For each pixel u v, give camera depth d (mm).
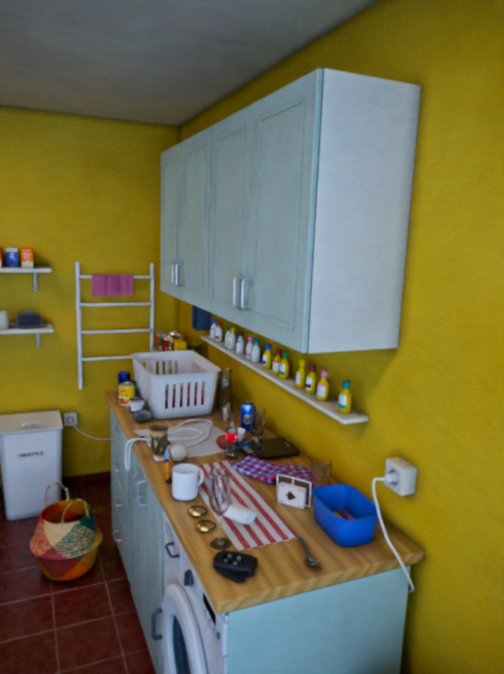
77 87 2643
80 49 2089
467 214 1293
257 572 1357
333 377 1888
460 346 1331
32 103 3011
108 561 2852
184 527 1554
